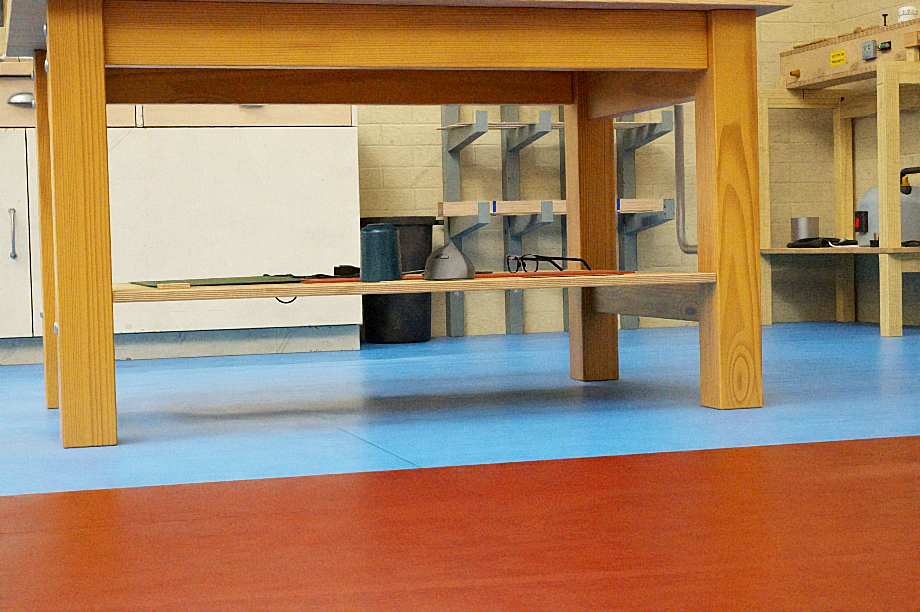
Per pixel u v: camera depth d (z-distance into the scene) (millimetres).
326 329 5007
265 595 1505
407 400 3362
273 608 1450
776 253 5705
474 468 2320
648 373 3887
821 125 6072
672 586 1500
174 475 2325
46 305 3358
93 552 1743
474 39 2883
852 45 5408
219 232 4843
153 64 2723
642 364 4171
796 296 6064
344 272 3540
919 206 5185
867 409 2969
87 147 2672
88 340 2682
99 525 1915
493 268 5718
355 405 3283
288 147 4895
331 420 3011
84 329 2679
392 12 2838
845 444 2482
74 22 2660
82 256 2675
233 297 2754
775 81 6011
